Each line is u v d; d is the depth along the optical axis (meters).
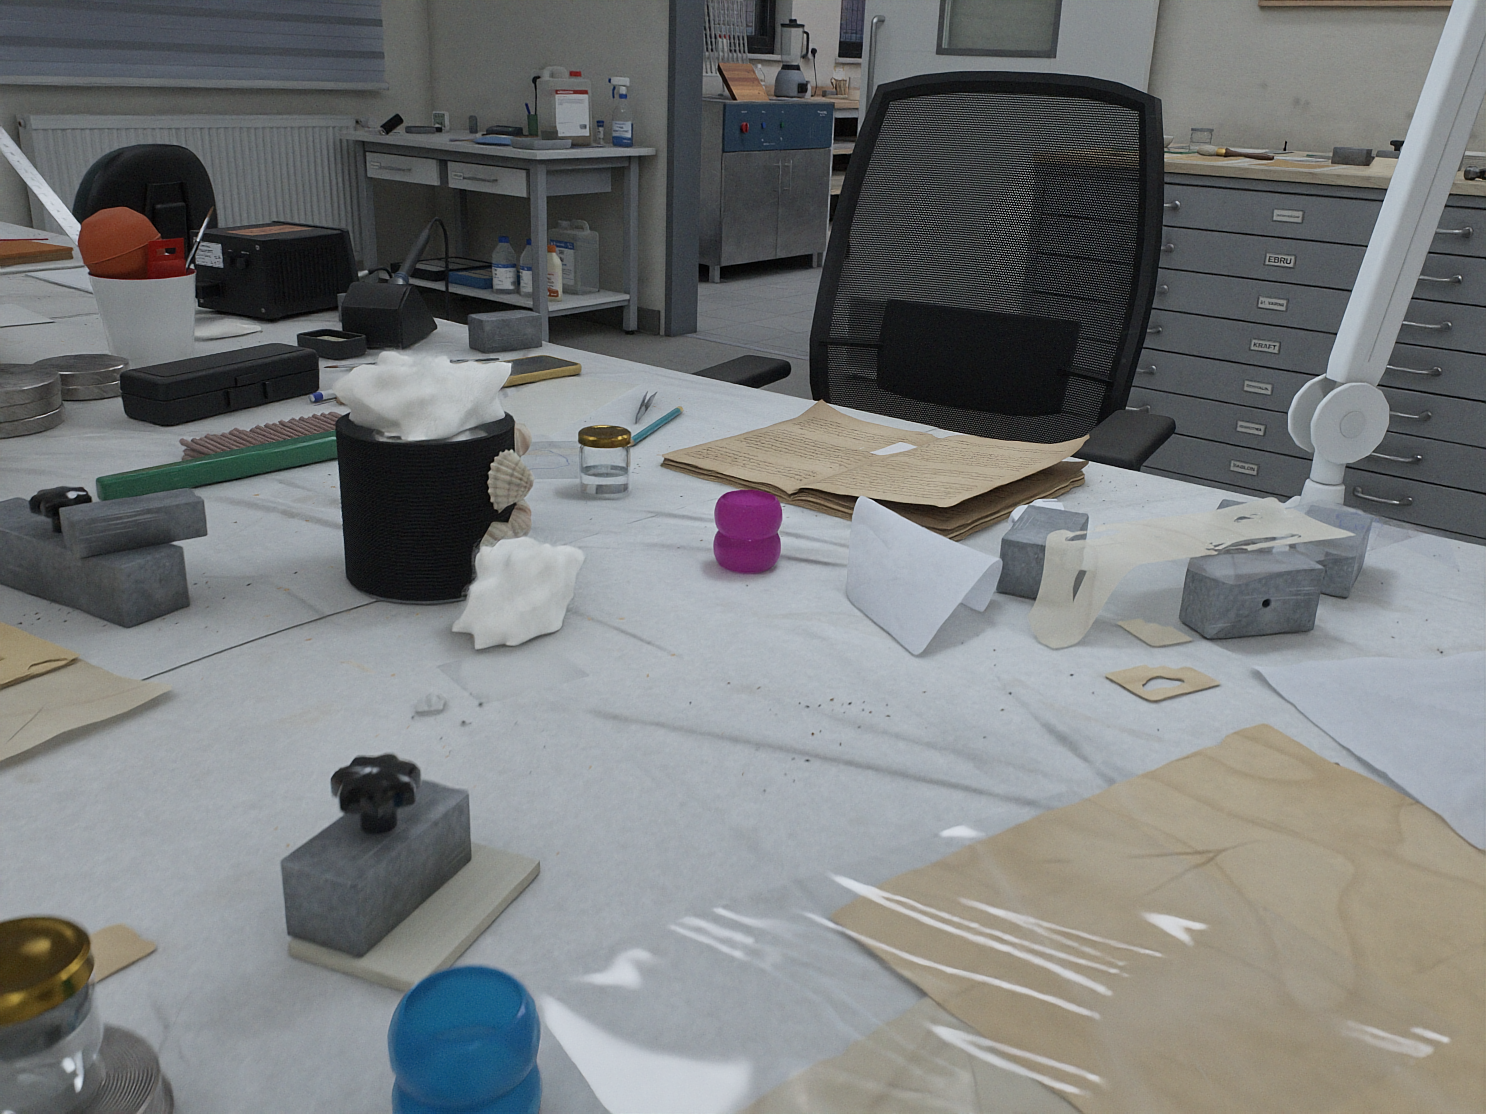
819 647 0.830
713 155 6.756
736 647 0.825
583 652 0.810
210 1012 0.498
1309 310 3.109
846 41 8.709
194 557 0.935
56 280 1.935
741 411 1.382
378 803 0.525
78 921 0.548
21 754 0.673
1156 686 0.794
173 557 0.834
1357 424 1.071
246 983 0.515
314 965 0.526
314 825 0.620
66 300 1.817
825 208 7.488
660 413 1.362
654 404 1.397
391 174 5.503
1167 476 3.426
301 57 5.733
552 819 0.632
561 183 5.172
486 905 0.555
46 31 4.910
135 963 0.524
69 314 1.727
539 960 0.533
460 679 0.769
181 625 0.825
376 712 0.728
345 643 0.811
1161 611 0.907
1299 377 3.160
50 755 0.673
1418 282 2.953
